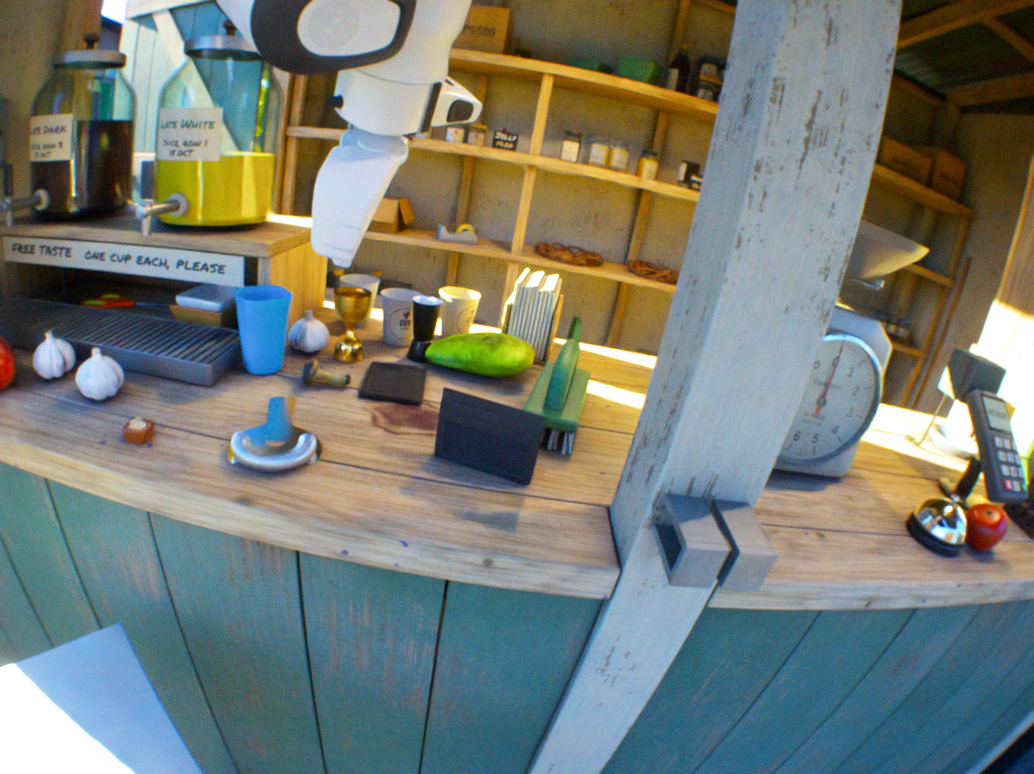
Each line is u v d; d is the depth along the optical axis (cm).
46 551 46.5
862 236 46.4
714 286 32.6
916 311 211.6
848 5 23.4
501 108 199.3
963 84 167.9
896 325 211.7
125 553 45.1
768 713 53.4
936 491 63.0
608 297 231.3
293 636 48.1
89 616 50.7
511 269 194.5
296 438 50.1
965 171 175.5
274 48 26.9
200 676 53.2
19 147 66.3
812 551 46.6
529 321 78.7
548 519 46.0
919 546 49.2
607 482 53.2
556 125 201.6
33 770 24.7
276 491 42.4
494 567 41.3
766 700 52.0
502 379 72.9
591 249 222.8
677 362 37.7
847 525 51.8
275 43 26.6
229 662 51.1
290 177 180.9
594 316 235.1
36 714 29.1
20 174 68.8
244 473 43.6
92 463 39.2
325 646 48.5
